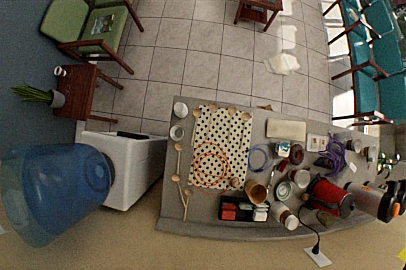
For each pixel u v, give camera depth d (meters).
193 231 0.563
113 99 1.577
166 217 0.638
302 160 0.607
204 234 0.552
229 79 1.583
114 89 1.581
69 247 0.314
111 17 1.128
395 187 0.320
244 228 0.619
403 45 1.152
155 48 1.598
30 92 0.668
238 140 0.650
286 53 1.597
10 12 0.413
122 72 1.589
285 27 1.611
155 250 0.438
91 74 1.020
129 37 1.606
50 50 0.906
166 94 1.577
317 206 0.563
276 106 1.572
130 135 0.907
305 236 0.543
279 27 1.611
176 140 0.594
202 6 1.620
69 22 0.939
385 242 0.307
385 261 0.209
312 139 0.643
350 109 1.572
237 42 1.600
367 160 0.637
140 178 0.730
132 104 1.574
